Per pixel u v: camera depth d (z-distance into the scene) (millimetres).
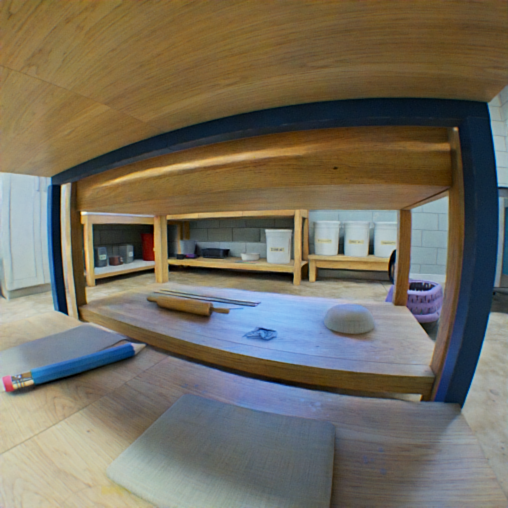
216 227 3437
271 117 451
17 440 228
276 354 621
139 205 898
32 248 1737
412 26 179
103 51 234
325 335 730
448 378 345
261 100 413
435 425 290
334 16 193
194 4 182
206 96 394
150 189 736
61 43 195
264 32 232
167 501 186
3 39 149
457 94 285
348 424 340
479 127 281
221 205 995
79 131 471
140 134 547
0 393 316
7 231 1502
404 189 509
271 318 904
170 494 195
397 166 460
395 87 317
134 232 3547
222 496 199
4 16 121
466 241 341
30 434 250
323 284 2469
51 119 384
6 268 1503
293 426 322
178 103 413
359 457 265
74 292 941
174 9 186
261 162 584
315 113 416
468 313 320
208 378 502
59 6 140
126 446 284
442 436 262
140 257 3687
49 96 303
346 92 360
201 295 1213
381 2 158
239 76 333
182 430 308
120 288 2224
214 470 238
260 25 220
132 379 472
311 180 541
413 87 304
